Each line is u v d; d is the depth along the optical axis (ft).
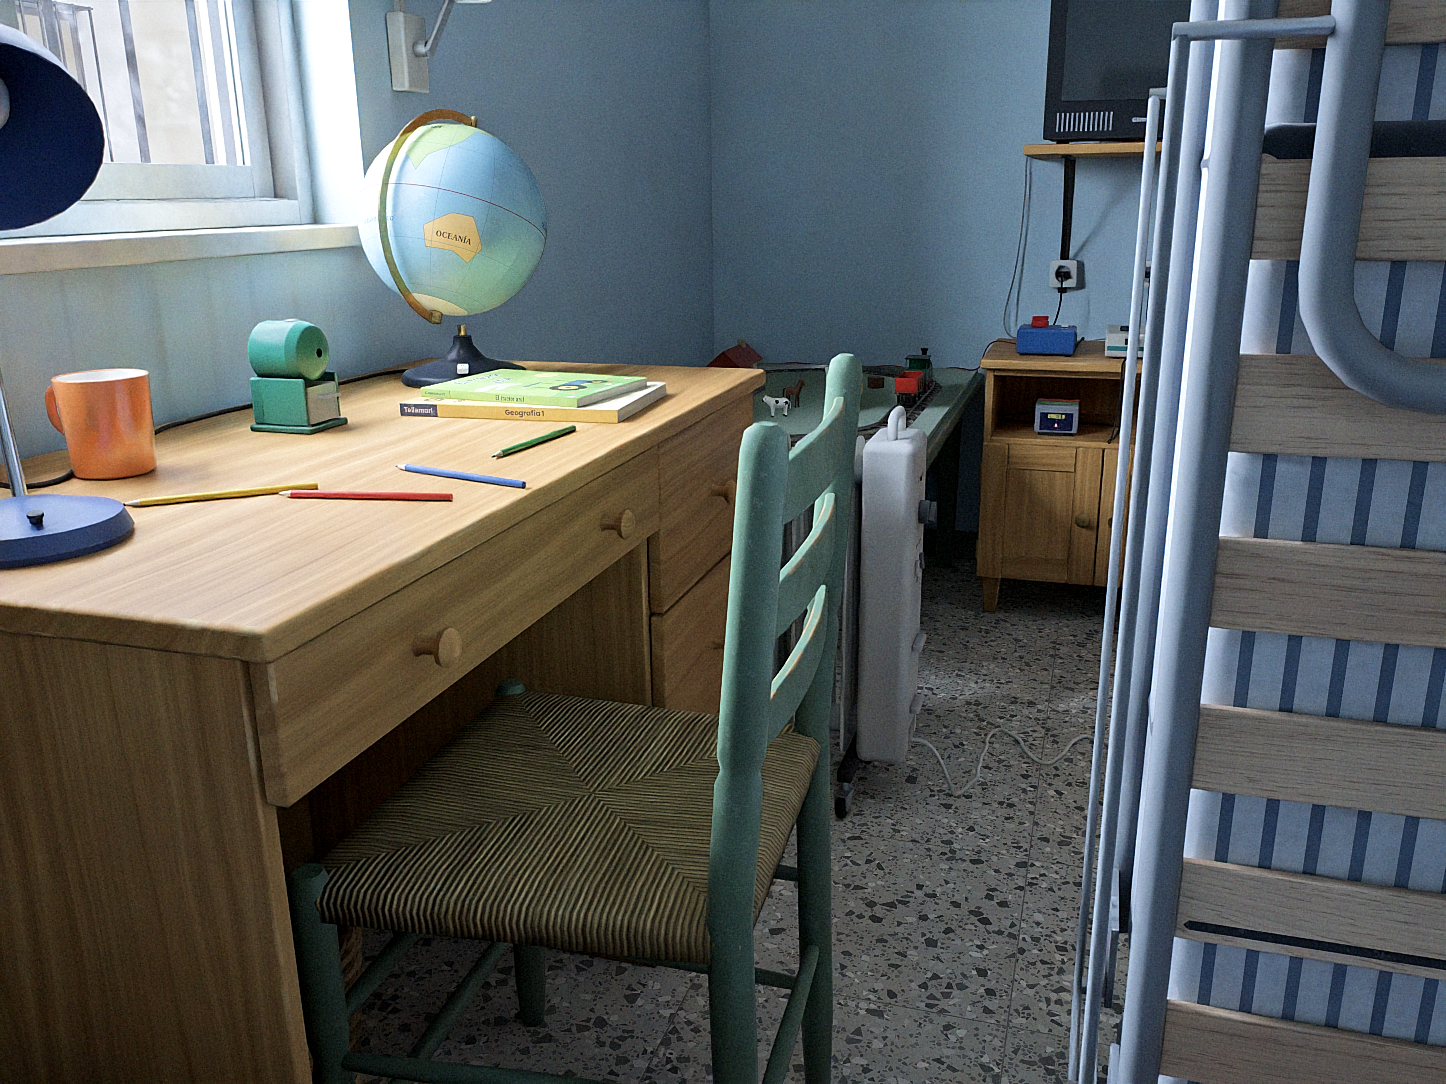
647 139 9.134
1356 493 1.906
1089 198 9.774
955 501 10.465
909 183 10.164
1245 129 1.751
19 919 2.902
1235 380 1.875
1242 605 1.978
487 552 3.308
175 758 2.596
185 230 4.992
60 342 4.129
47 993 2.948
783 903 5.676
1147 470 1.873
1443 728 1.965
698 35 10.046
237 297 4.954
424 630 3.021
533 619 3.618
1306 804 2.067
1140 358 8.770
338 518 3.173
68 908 2.837
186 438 4.247
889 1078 4.552
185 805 2.627
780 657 6.685
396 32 5.786
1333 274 1.698
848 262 10.502
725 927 2.977
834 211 10.417
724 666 2.813
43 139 2.603
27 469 3.790
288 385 4.262
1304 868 2.099
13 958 2.950
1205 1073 2.233
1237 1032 2.191
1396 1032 2.131
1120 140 8.742
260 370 4.292
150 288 4.499
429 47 5.840
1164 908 2.127
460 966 5.241
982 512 9.178
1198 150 2.745
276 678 2.476
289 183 5.723
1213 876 2.122
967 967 5.194
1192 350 1.881
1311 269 1.711
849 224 10.409
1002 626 9.221
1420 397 1.710
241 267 4.963
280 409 4.301
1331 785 2.016
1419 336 1.818
